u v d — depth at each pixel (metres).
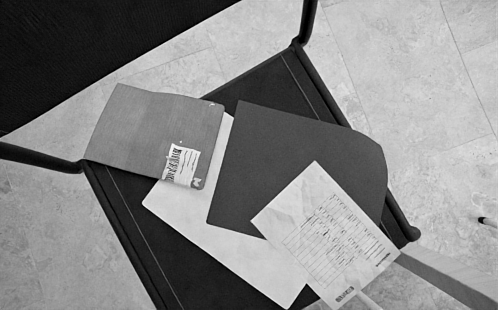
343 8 0.921
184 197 0.444
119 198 0.444
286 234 0.437
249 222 0.439
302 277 0.432
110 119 0.459
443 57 0.912
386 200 0.443
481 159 0.893
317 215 0.439
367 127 0.898
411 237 0.438
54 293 0.866
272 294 0.431
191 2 0.287
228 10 0.919
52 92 0.293
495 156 0.894
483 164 0.892
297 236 0.436
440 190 0.887
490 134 0.898
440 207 0.884
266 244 0.437
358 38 0.915
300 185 0.442
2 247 0.874
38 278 0.869
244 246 0.437
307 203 0.440
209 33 0.915
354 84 0.906
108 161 0.442
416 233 0.446
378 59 0.911
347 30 0.916
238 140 0.449
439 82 0.907
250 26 0.916
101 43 0.273
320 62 0.910
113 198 0.445
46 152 0.891
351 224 0.437
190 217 0.441
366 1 0.922
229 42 0.913
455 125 0.899
